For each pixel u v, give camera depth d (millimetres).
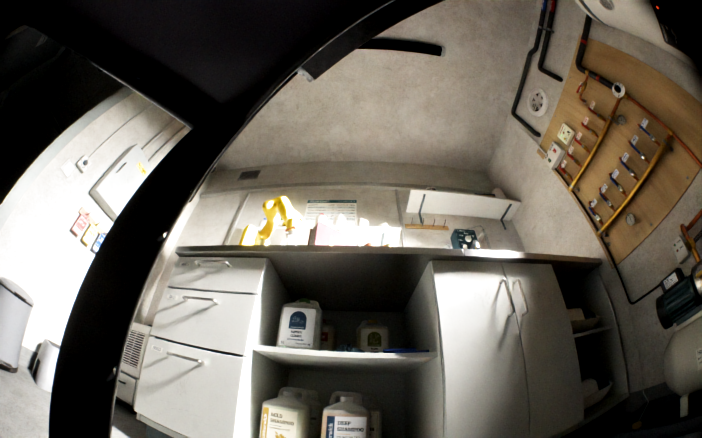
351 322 1317
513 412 517
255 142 2058
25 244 395
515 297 734
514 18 712
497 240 1636
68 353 79
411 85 1498
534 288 745
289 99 1674
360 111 1767
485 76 1269
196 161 218
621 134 445
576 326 720
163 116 1326
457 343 668
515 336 655
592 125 637
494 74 1225
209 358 673
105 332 110
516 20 720
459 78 1353
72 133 560
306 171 2185
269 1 118
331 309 1348
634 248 511
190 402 586
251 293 813
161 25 108
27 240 408
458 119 1695
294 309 881
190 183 207
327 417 650
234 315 758
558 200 1123
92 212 874
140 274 147
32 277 449
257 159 2242
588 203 795
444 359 645
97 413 81
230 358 675
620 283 617
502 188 1860
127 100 898
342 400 733
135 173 1122
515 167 1595
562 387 518
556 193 1134
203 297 759
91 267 112
